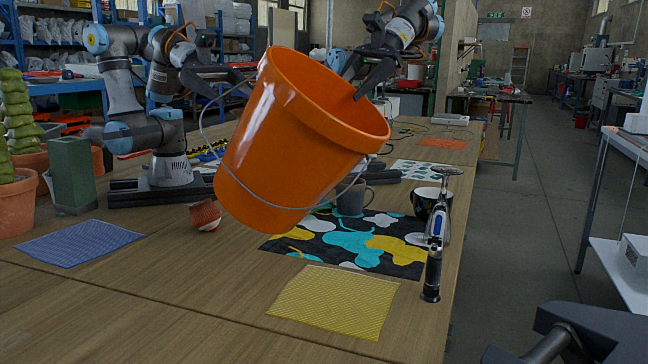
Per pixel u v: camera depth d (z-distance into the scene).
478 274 2.599
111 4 8.555
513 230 3.255
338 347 0.692
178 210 1.222
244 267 0.924
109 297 0.801
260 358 0.658
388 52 0.897
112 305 0.777
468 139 2.304
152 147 1.205
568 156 5.647
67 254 0.953
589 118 7.777
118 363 0.639
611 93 6.220
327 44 1.906
